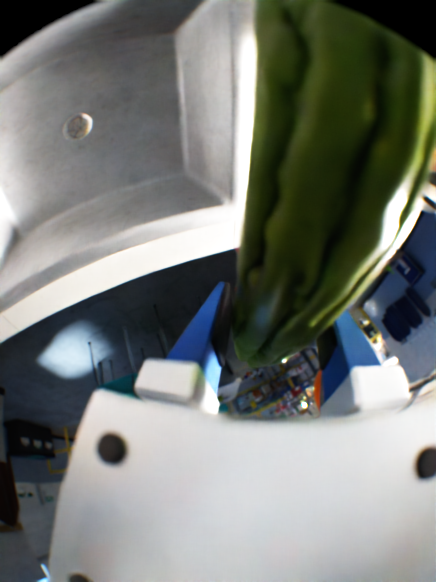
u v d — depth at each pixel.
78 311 1.287
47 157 0.173
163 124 0.229
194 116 0.202
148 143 0.251
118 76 0.111
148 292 1.479
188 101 0.187
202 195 0.269
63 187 0.238
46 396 1.941
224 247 0.309
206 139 0.213
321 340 0.070
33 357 1.361
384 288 3.696
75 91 0.098
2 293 0.175
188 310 1.862
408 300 3.015
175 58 0.110
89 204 0.291
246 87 0.109
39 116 0.098
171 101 0.192
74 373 1.848
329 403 0.056
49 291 0.222
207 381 0.063
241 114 0.141
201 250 0.296
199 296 1.769
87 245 0.209
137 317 1.641
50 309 0.244
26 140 0.119
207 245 0.293
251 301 0.050
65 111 0.122
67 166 0.211
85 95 0.116
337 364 0.055
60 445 3.291
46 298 0.227
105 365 1.990
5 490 0.634
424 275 2.492
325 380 0.066
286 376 3.358
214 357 0.071
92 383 2.171
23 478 1.636
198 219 0.248
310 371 5.448
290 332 0.052
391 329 3.471
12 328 0.221
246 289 0.052
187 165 0.316
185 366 0.052
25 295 0.199
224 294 0.081
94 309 1.353
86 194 0.276
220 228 0.276
